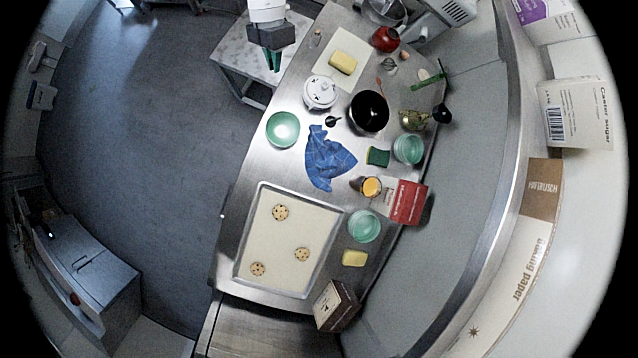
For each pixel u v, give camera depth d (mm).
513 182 164
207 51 1329
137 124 1259
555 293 104
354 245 741
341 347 687
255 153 641
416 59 724
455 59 699
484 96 503
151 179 1339
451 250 477
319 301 706
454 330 173
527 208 160
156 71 1242
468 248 420
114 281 905
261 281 681
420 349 177
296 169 672
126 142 1246
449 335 173
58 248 518
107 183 1218
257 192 633
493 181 411
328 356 543
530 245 136
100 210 1205
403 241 709
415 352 181
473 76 569
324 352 562
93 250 951
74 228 893
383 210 622
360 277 764
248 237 657
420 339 190
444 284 440
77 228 937
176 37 1237
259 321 628
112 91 1134
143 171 1315
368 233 718
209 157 1434
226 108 1423
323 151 643
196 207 1445
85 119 1057
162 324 1321
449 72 735
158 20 1147
